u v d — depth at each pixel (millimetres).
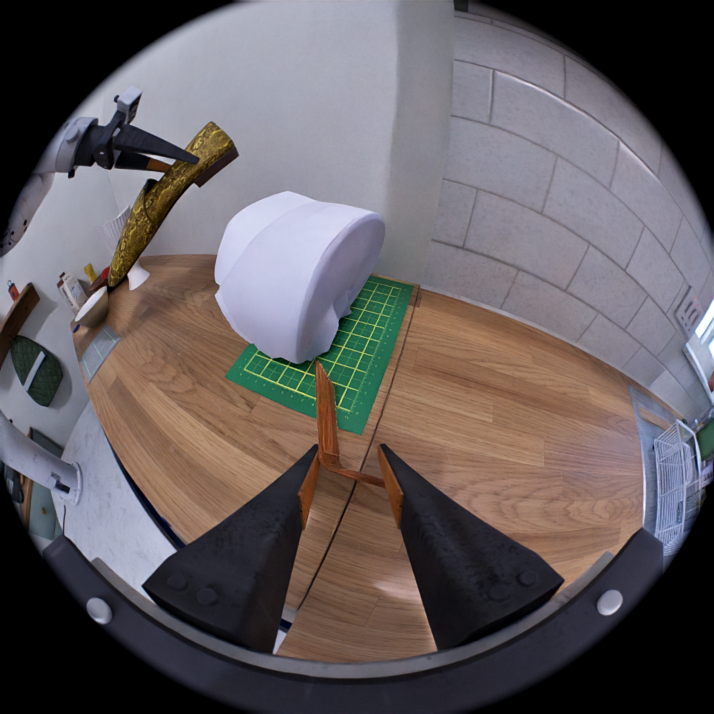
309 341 201
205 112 168
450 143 177
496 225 240
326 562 132
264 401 229
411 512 58
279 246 150
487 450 196
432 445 203
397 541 145
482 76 74
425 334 297
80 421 252
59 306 272
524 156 144
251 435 203
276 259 150
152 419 198
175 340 283
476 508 159
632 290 158
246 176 296
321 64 109
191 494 154
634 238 106
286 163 267
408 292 353
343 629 84
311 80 136
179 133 199
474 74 76
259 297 161
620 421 188
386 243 341
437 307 335
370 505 167
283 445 200
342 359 264
